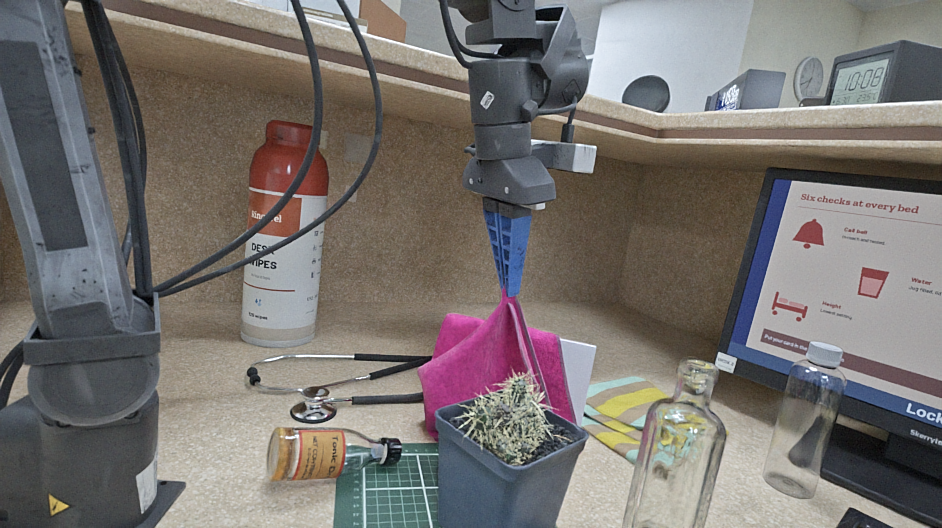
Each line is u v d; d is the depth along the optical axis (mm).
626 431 571
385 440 444
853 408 566
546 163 475
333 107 851
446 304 1020
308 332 703
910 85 587
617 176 1187
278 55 481
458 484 359
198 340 664
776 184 636
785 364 616
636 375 774
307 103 831
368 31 743
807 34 3540
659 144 740
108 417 299
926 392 523
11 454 306
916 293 533
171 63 638
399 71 539
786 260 623
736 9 3318
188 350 629
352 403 543
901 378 538
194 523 353
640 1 4076
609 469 500
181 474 401
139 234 364
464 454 350
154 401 337
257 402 528
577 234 1169
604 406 615
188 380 554
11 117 257
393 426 521
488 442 336
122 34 478
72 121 272
